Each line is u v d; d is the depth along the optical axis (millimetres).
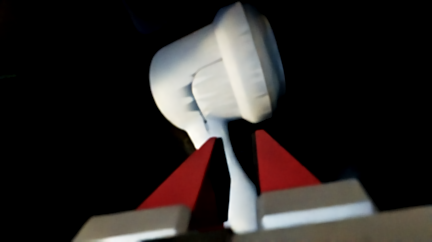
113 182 243
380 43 278
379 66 277
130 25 251
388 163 274
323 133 267
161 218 57
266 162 86
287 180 73
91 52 246
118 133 245
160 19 238
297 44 268
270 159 87
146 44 249
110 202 242
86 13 247
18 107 185
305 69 268
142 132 248
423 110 562
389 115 276
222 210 100
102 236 55
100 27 248
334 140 268
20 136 199
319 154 266
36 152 226
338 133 269
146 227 55
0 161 207
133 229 55
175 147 251
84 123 243
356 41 276
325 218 53
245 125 259
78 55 244
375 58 277
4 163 213
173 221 56
